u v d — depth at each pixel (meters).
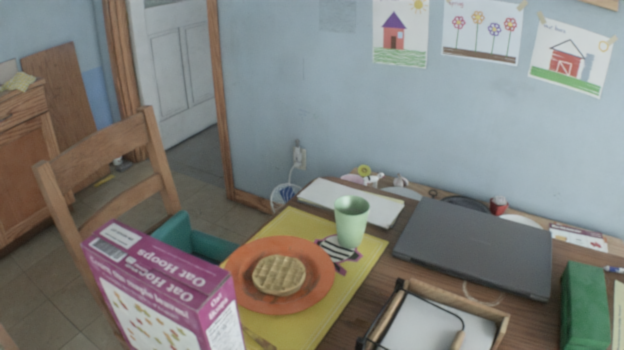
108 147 0.892
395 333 0.565
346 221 0.751
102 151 0.878
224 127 2.038
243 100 1.910
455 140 1.457
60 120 2.159
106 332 1.409
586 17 1.015
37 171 0.694
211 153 2.806
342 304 0.666
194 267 0.383
